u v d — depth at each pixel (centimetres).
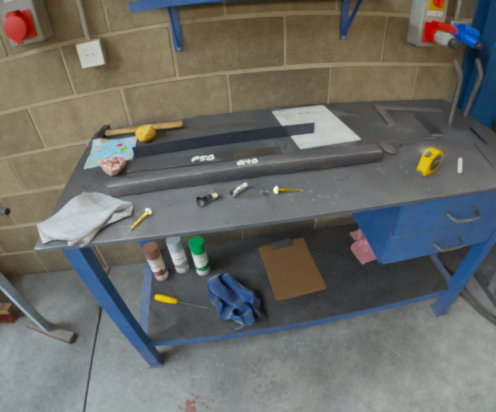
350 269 136.5
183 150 95.2
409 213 80.6
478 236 94.8
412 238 88.6
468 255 109.1
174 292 132.4
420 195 72.4
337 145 92.6
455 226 88.6
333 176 80.3
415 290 124.3
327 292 128.1
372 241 100.7
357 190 75.3
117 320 95.6
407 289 125.2
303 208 71.3
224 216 70.7
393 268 134.7
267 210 71.5
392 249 90.2
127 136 106.4
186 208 73.6
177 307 126.4
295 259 143.0
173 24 87.2
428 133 97.2
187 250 151.4
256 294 129.8
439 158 76.4
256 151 90.4
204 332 116.9
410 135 96.3
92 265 78.5
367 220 103.0
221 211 72.1
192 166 80.4
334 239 151.5
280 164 80.1
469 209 84.3
